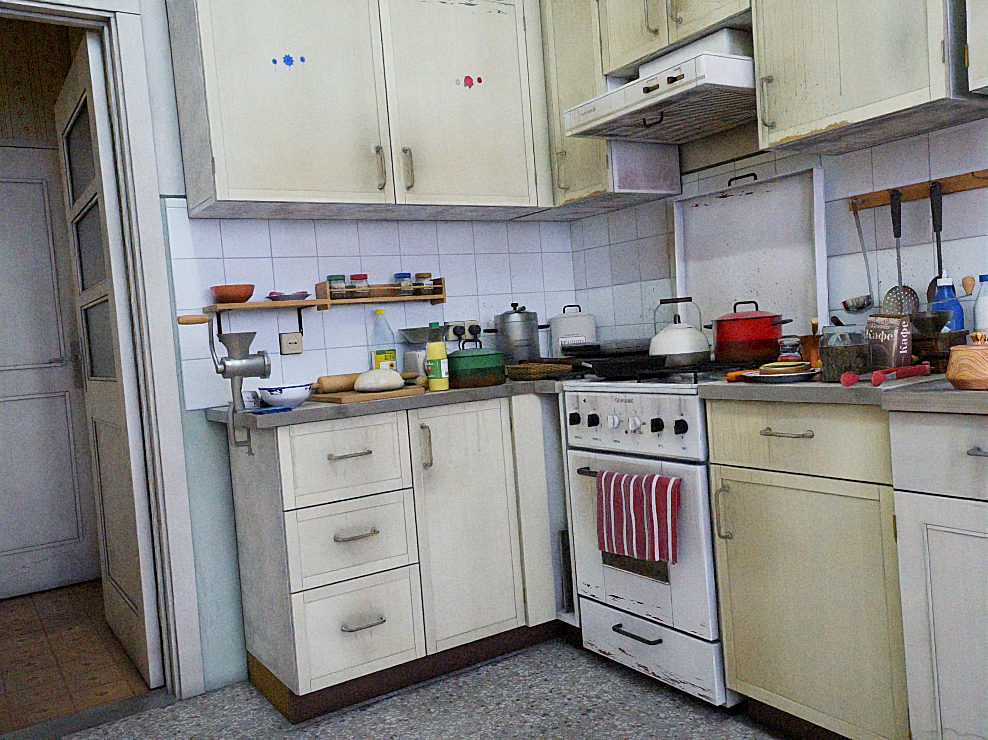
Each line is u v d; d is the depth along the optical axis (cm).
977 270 208.2
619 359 261.4
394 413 241.6
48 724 246.8
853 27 195.4
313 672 228.6
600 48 265.7
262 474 236.7
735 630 207.8
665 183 281.3
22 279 386.6
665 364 255.2
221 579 263.5
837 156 236.7
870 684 178.2
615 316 319.7
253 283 268.5
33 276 388.9
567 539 270.0
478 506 257.0
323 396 247.5
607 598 245.6
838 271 239.4
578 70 276.5
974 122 206.1
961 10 182.0
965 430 152.5
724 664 214.9
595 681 245.3
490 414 259.5
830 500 181.9
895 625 171.8
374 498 238.1
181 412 257.2
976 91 176.4
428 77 266.7
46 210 391.3
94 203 281.0
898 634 171.5
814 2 203.1
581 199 281.1
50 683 279.2
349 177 252.0
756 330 231.2
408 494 243.9
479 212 291.4
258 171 237.4
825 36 201.4
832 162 238.2
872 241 230.2
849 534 178.8
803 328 244.9
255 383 268.7
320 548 229.8
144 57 251.3
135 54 249.9
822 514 183.9
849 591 180.2
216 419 250.6
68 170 320.2
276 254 272.6
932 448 157.8
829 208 240.2
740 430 200.3
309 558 228.1
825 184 240.5
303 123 244.5
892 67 188.5
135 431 262.2
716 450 207.1
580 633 269.8
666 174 281.5
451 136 271.0
